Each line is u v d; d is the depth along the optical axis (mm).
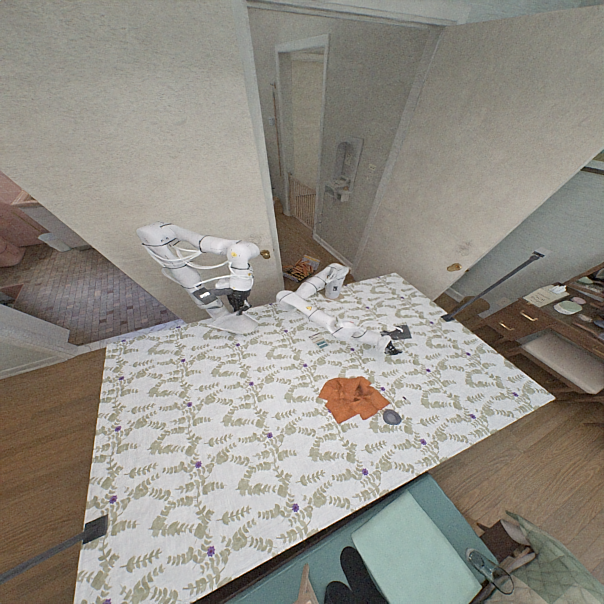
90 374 1679
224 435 869
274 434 876
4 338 1364
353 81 1512
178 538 673
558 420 1518
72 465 1288
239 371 1060
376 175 1710
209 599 798
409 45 1140
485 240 1170
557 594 691
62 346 1692
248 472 790
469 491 1244
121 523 693
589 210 1293
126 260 1195
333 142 1956
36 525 1115
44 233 2861
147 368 1061
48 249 2845
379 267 2033
